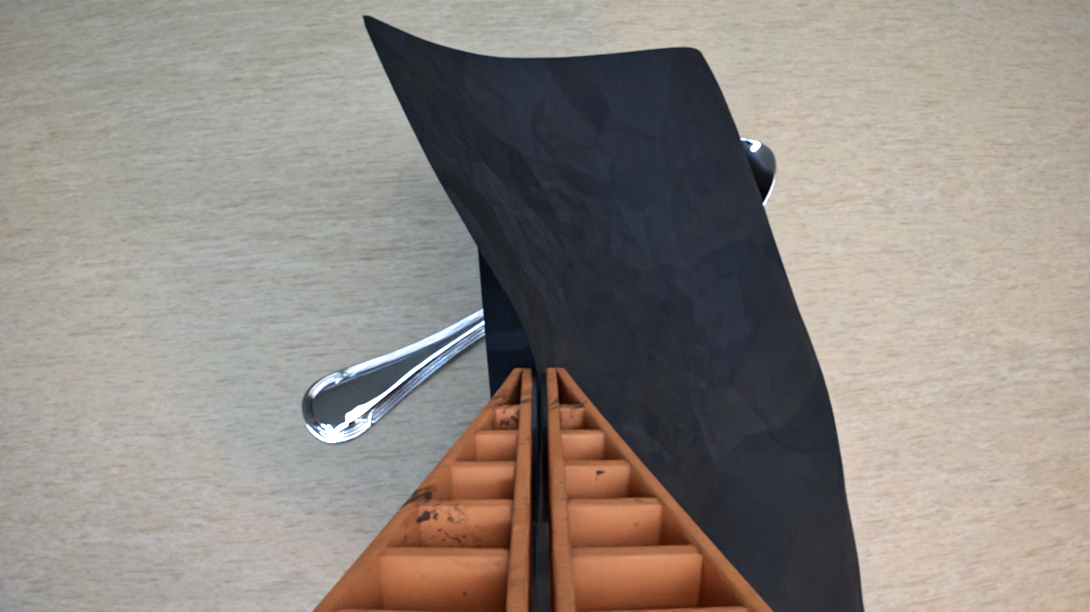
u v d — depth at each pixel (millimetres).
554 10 363
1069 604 298
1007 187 350
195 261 321
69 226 322
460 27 358
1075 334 332
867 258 336
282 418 305
